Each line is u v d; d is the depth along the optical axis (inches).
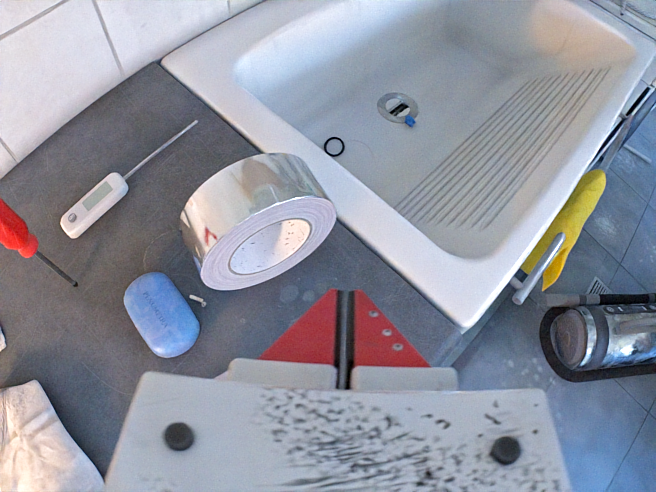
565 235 22.66
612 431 44.81
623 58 26.46
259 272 15.79
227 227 12.27
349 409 3.15
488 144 27.45
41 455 12.17
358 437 2.94
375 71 34.80
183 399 3.15
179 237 17.59
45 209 18.05
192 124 19.84
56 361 14.90
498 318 51.98
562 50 31.68
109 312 16.00
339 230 17.92
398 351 4.52
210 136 19.98
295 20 24.31
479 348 50.25
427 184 27.43
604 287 54.02
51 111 19.22
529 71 35.15
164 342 14.38
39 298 16.06
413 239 17.83
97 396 14.44
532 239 17.99
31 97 17.57
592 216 59.27
